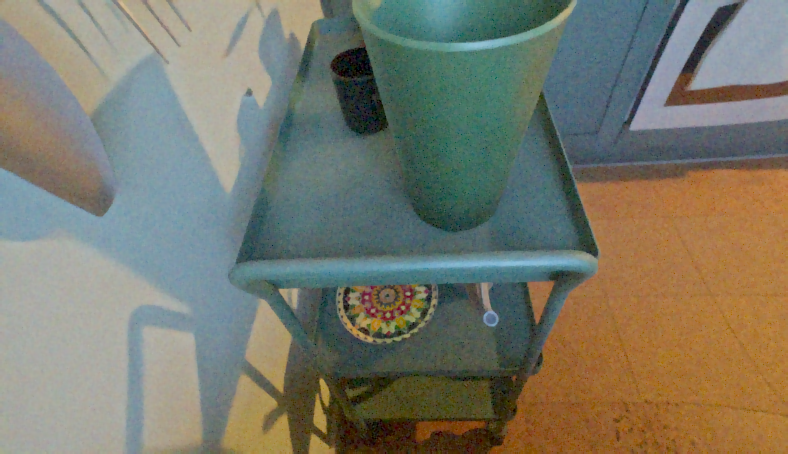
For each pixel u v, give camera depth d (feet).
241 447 1.814
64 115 0.851
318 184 1.878
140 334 1.225
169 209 1.381
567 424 3.471
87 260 1.053
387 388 3.306
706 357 3.738
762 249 4.391
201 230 1.565
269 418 2.121
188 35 1.535
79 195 0.894
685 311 4.015
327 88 2.367
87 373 1.052
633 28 3.727
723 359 3.722
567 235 1.596
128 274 1.186
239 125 1.913
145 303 1.250
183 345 1.428
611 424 3.449
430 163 1.307
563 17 0.974
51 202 0.971
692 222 4.663
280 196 1.846
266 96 2.247
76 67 1.059
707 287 4.157
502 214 1.685
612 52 3.906
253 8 2.129
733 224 4.608
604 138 4.690
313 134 2.111
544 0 1.217
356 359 2.410
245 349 1.885
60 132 0.855
